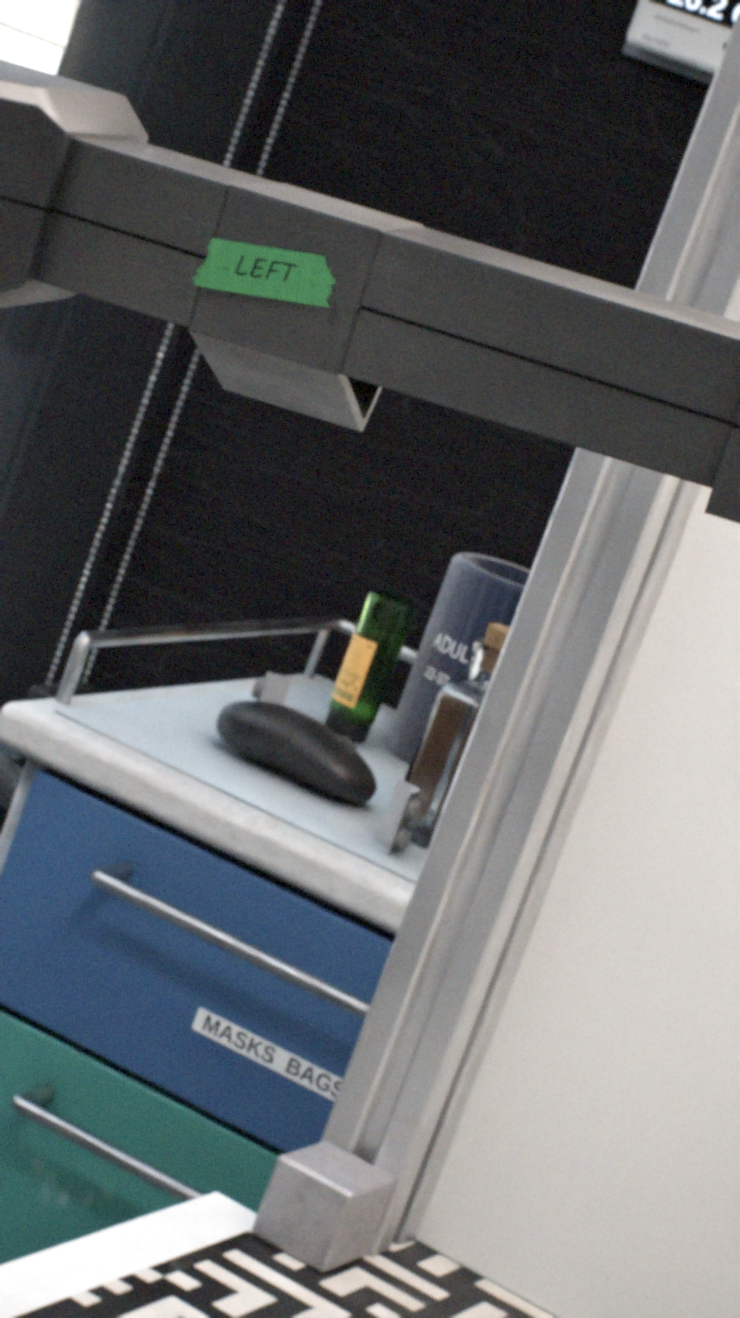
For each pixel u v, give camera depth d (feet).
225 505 8.059
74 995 6.359
